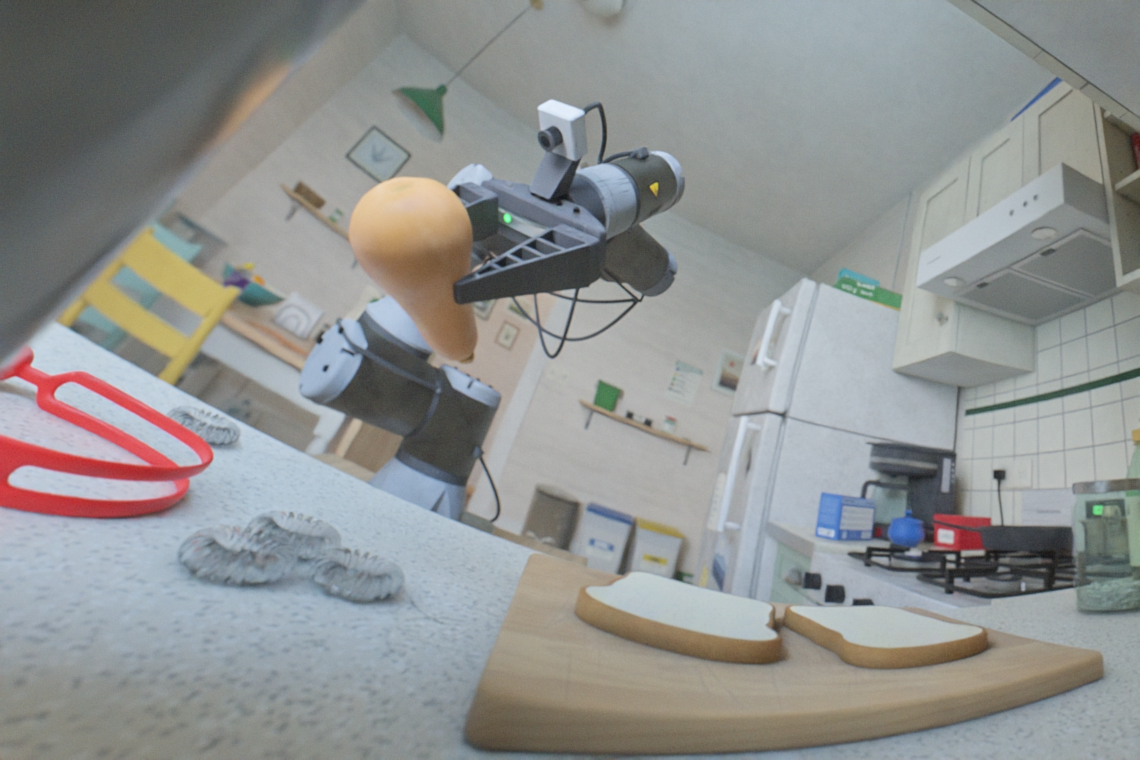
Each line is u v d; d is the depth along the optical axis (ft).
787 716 0.243
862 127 8.274
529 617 0.214
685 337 8.953
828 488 3.275
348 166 4.302
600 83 7.559
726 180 9.467
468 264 0.471
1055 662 0.515
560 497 4.313
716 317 9.830
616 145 8.816
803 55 7.201
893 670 0.435
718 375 8.928
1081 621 0.912
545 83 7.552
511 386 7.399
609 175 0.993
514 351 8.037
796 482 3.134
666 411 7.532
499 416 6.636
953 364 4.223
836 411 3.863
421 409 0.633
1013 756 0.261
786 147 8.665
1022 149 4.924
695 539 6.000
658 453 6.785
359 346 0.509
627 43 6.939
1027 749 0.278
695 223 10.845
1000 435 4.143
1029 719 0.359
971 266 3.808
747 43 7.020
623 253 1.234
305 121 3.686
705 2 6.485
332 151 4.071
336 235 3.617
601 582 0.419
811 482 3.219
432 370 0.751
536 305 1.226
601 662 0.206
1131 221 3.499
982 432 4.338
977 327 4.293
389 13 5.678
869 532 2.732
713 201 10.068
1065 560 2.356
